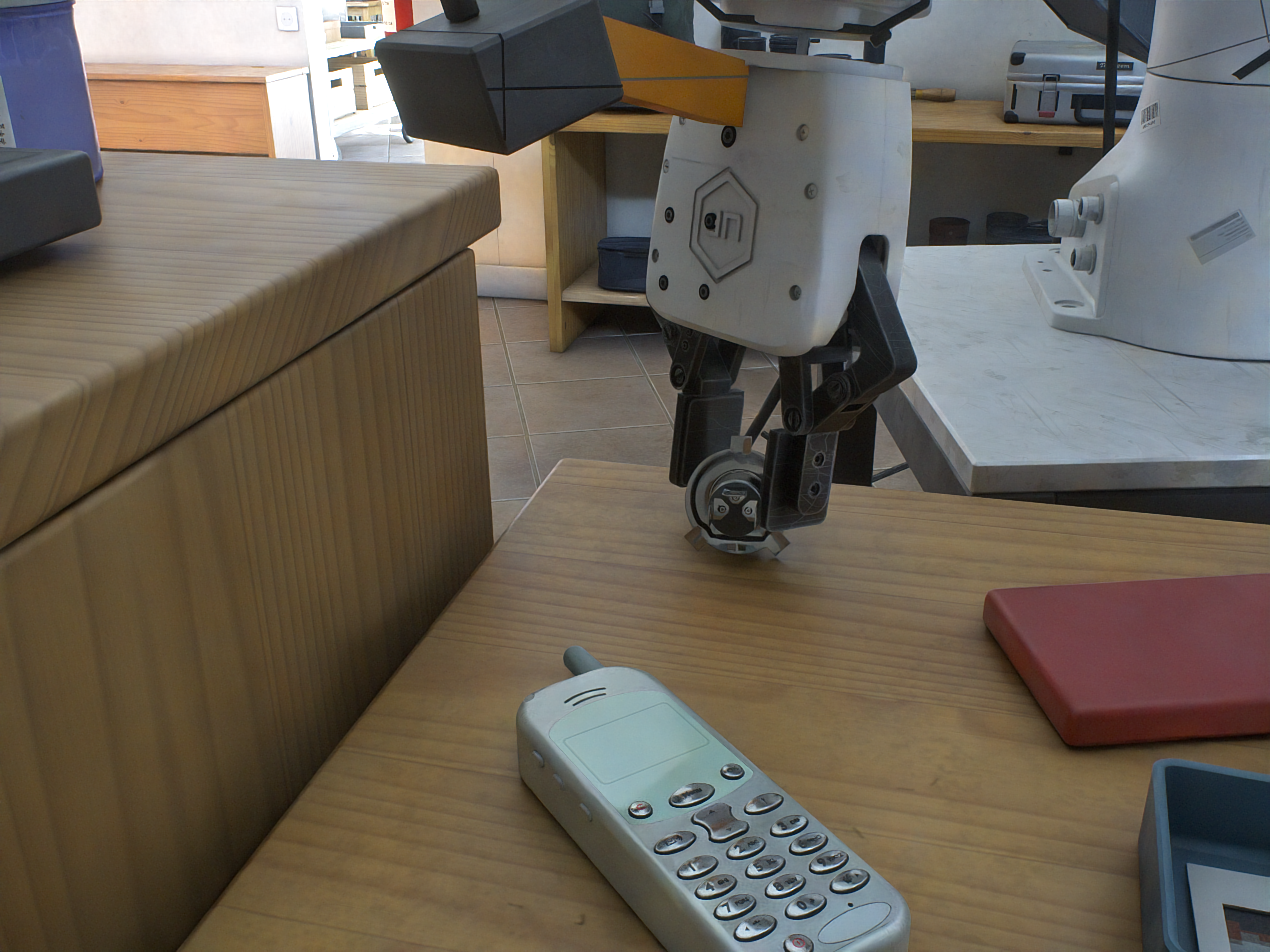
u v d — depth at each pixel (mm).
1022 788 363
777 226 435
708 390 512
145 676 310
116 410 289
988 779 367
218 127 4617
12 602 262
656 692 369
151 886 321
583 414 2650
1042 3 2832
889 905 289
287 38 4736
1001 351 687
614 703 364
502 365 2943
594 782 331
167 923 330
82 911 294
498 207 515
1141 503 563
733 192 452
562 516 530
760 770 336
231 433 337
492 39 348
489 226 507
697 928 287
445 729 393
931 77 2956
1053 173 2975
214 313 328
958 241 2923
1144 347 691
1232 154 643
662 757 341
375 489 427
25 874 274
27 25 438
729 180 451
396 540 448
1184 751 378
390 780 370
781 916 286
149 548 306
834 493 548
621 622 451
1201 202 658
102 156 542
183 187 478
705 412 512
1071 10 1572
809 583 475
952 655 428
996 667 421
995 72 2916
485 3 397
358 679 428
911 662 425
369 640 434
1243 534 509
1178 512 566
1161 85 665
